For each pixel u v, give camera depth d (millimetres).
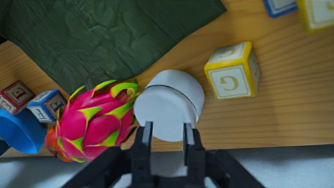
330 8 121
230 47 231
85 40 305
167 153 436
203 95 273
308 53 216
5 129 488
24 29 335
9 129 495
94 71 333
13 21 334
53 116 377
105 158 167
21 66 392
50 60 354
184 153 203
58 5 288
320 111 245
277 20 210
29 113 446
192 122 245
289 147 328
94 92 297
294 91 243
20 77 413
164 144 375
